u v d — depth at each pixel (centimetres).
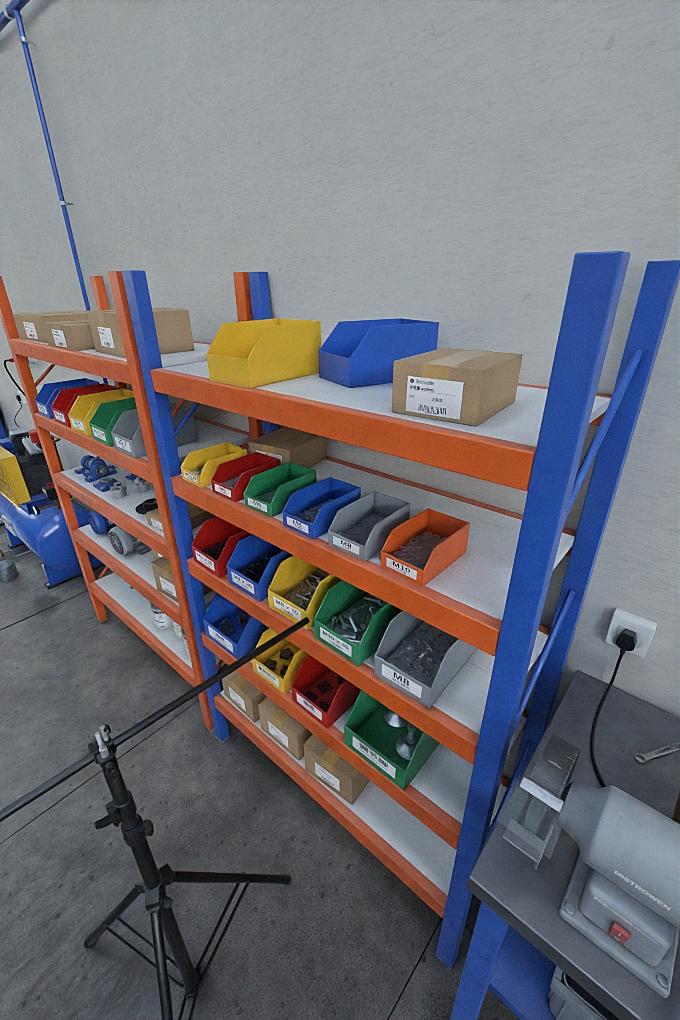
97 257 213.7
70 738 197.3
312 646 118.3
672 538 96.5
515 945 121.3
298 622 115.6
